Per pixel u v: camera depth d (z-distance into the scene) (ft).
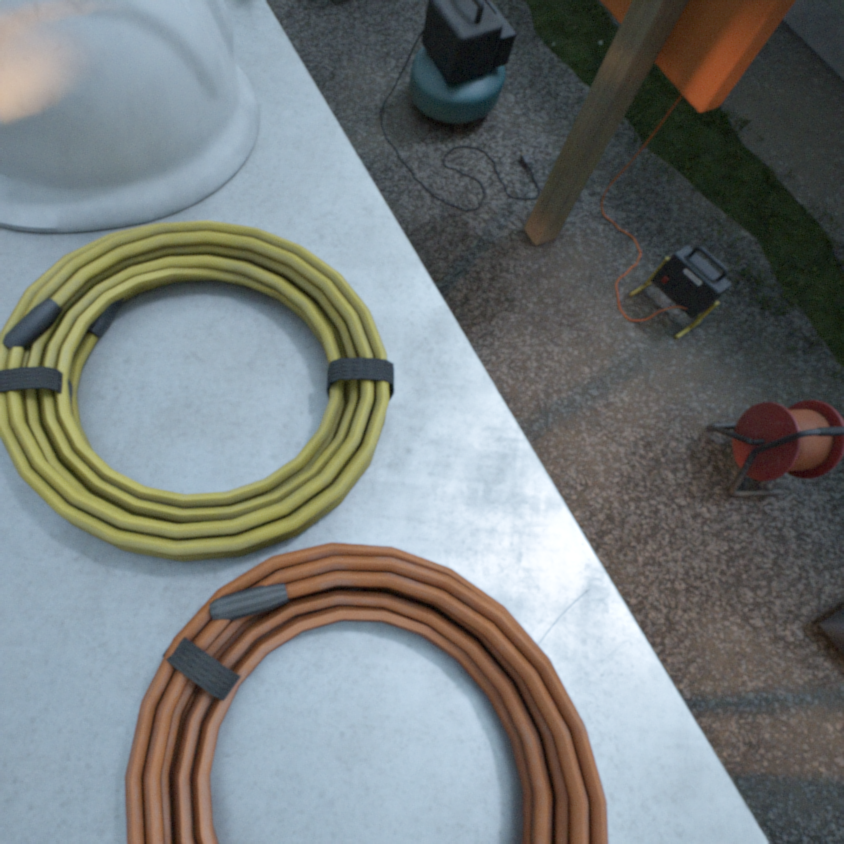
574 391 6.112
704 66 4.455
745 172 7.134
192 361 1.331
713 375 6.191
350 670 1.113
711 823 1.036
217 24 1.326
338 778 1.052
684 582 5.464
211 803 0.976
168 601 1.153
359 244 1.444
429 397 1.306
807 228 6.859
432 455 1.260
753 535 5.620
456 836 1.024
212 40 1.307
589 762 0.960
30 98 1.205
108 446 1.260
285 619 1.063
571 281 6.570
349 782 1.050
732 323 6.408
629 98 5.089
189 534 1.084
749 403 6.087
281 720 1.083
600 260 6.669
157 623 1.138
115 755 1.061
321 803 1.039
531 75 7.639
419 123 7.341
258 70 1.641
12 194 1.411
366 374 1.184
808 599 5.425
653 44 4.625
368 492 1.231
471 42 6.266
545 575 1.177
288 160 1.532
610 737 1.080
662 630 5.318
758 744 5.013
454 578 1.074
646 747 1.075
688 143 7.281
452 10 6.302
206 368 1.325
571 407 6.050
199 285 1.399
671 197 6.984
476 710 1.092
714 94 4.490
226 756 1.062
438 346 1.350
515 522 1.213
